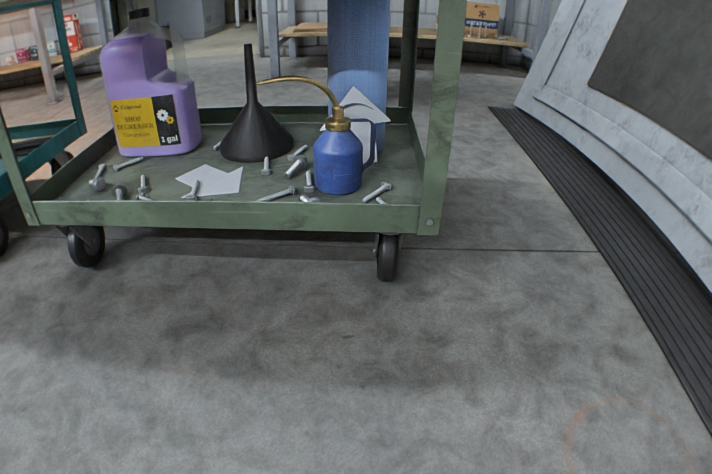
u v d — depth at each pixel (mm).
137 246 734
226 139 753
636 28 884
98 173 694
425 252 732
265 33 2191
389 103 1479
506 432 440
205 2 3091
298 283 660
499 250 743
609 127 957
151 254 714
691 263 636
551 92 1255
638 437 412
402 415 465
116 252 716
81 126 898
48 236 757
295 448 426
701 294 615
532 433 436
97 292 622
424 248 745
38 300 594
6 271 651
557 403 468
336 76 685
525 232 789
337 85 692
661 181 748
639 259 702
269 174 691
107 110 1516
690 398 444
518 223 816
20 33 2087
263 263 700
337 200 623
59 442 392
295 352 543
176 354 529
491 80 1877
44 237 758
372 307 617
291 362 529
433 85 440
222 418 453
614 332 563
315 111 898
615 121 947
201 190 646
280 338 563
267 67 2029
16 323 544
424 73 1927
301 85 1695
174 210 547
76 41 2001
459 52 418
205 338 556
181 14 3067
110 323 567
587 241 765
